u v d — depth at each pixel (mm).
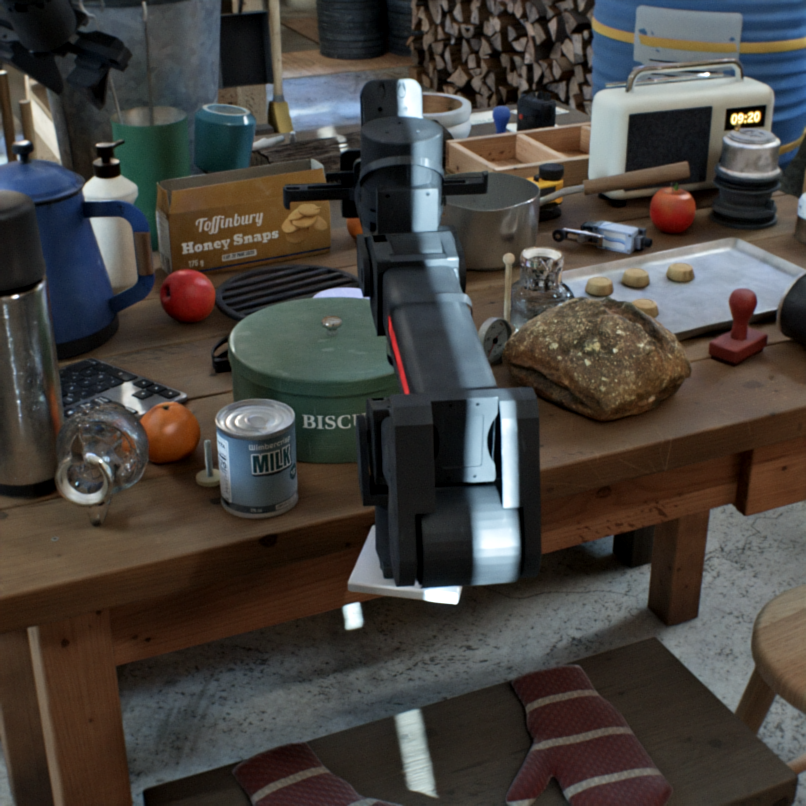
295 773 1323
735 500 1477
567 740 1366
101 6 1787
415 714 1425
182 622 1238
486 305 1621
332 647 2262
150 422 1263
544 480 1279
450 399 803
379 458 1064
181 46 1958
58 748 1218
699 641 2274
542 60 4653
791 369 1463
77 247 1466
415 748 1378
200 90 2019
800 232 1803
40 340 1174
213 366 1465
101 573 1120
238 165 1962
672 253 1742
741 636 2286
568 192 1733
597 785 1306
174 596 1223
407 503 801
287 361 1276
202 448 1309
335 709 2121
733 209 1857
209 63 2022
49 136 3635
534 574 829
